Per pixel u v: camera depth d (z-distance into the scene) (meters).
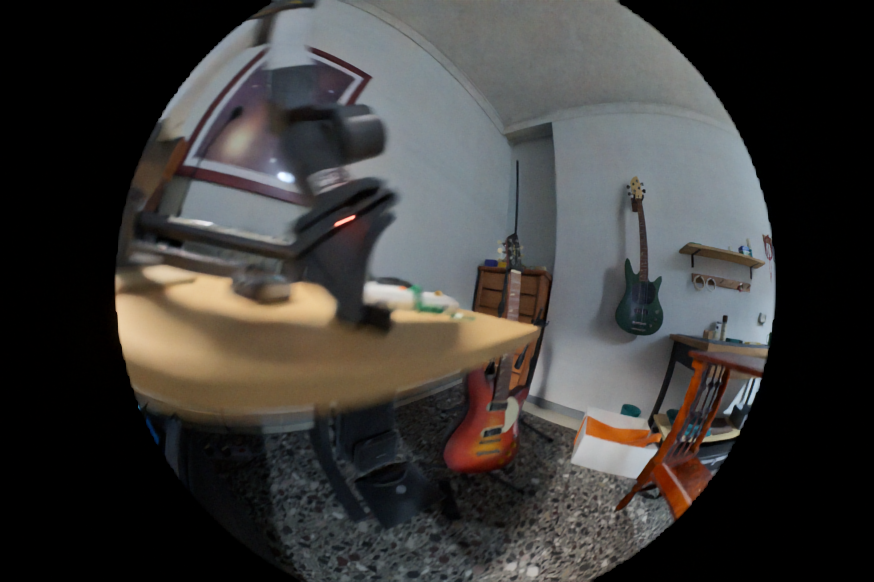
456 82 1.151
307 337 0.111
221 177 0.326
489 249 1.734
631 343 0.866
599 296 1.072
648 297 0.764
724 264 0.358
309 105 0.103
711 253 0.427
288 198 0.558
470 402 0.551
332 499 0.319
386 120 0.815
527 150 1.830
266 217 0.520
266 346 0.077
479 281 1.567
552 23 0.367
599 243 1.103
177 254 0.103
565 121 1.276
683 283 0.640
